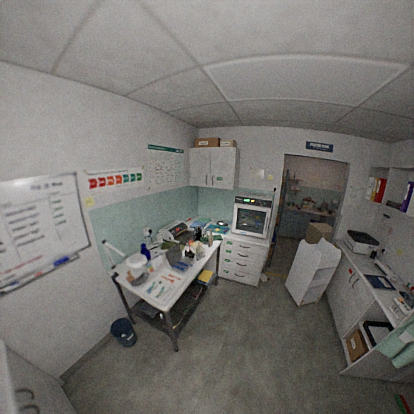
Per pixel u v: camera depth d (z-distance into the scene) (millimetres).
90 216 970
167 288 1045
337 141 1470
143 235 1568
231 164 1930
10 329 389
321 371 805
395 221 1042
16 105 364
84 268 946
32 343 484
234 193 2358
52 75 460
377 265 1053
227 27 374
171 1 250
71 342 757
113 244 1206
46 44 270
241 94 1022
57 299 716
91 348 923
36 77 392
